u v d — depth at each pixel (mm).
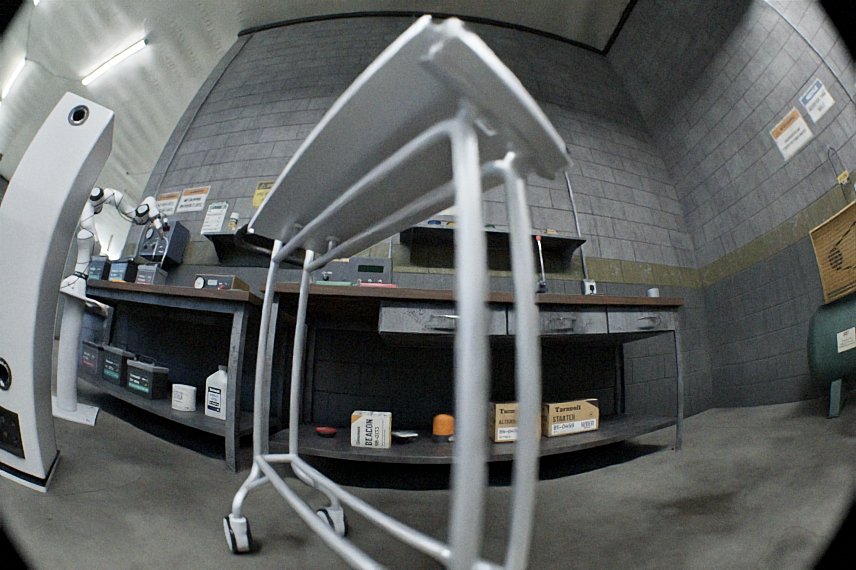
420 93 363
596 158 2448
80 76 2095
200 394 1650
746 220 1506
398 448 1221
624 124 2698
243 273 1932
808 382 702
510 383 1810
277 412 1652
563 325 1272
